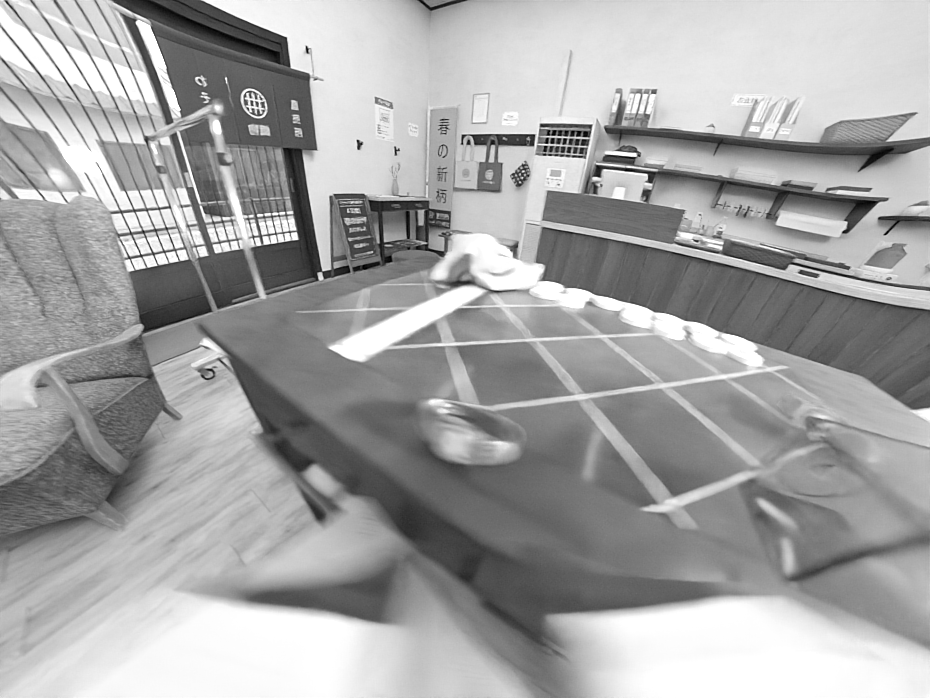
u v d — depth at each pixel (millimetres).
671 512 170
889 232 1774
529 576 80
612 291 1459
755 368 350
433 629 152
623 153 2400
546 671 59
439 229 4166
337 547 187
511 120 2964
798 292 1011
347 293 463
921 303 818
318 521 672
